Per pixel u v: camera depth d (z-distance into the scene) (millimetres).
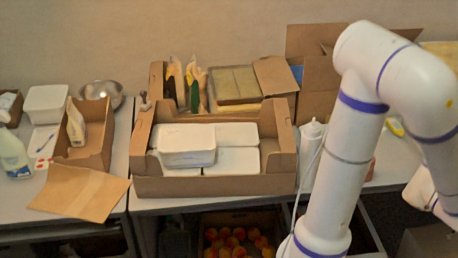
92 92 1975
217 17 1912
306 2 1942
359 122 941
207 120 1763
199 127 1580
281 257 1233
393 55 826
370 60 856
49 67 1918
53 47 1865
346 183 1038
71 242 2029
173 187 1518
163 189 1521
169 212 1628
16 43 1827
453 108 815
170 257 2180
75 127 1685
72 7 1776
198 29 1931
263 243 2325
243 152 1623
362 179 1052
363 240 2444
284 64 1956
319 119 1901
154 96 1735
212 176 1496
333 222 1112
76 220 1478
